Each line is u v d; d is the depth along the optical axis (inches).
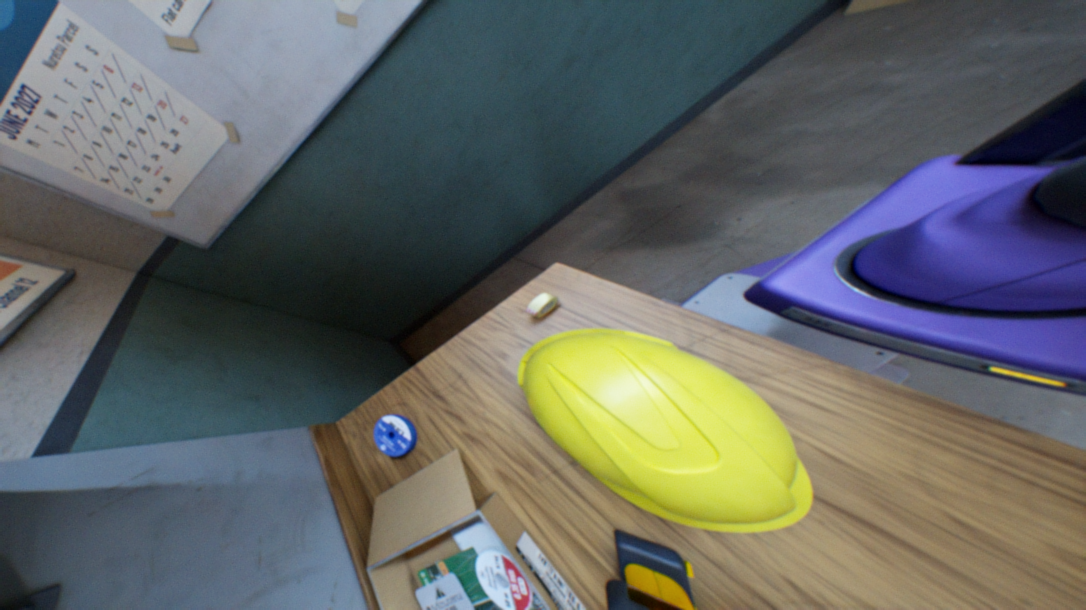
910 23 36.34
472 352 19.27
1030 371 9.54
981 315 10.06
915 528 8.14
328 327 45.47
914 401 9.05
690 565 9.88
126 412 14.88
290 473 17.10
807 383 10.45
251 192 25.53
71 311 18.43
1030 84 28.45
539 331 17.23
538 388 11.43
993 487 7.79
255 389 22.38
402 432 18.74
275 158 24.30
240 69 19.25
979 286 9.31
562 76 30.75
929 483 8.32
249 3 17.25
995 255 8.79
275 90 20.89
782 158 37.71
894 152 31.85
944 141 30.05
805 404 10.26
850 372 10.01
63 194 19.94
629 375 9.12
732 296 27.93
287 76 20.59
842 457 9.34
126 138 19.35
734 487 7.20
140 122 19.06
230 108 20.55
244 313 32.51
